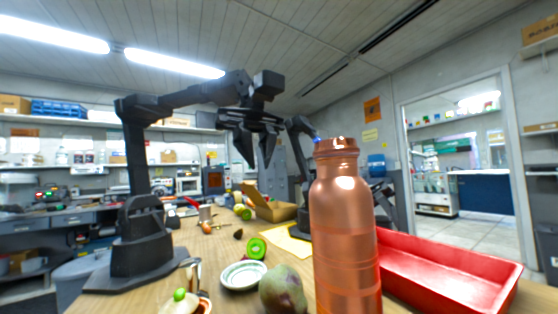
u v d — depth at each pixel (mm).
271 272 271
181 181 2743
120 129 2721
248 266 394
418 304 258
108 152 2627
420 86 2445
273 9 1588
